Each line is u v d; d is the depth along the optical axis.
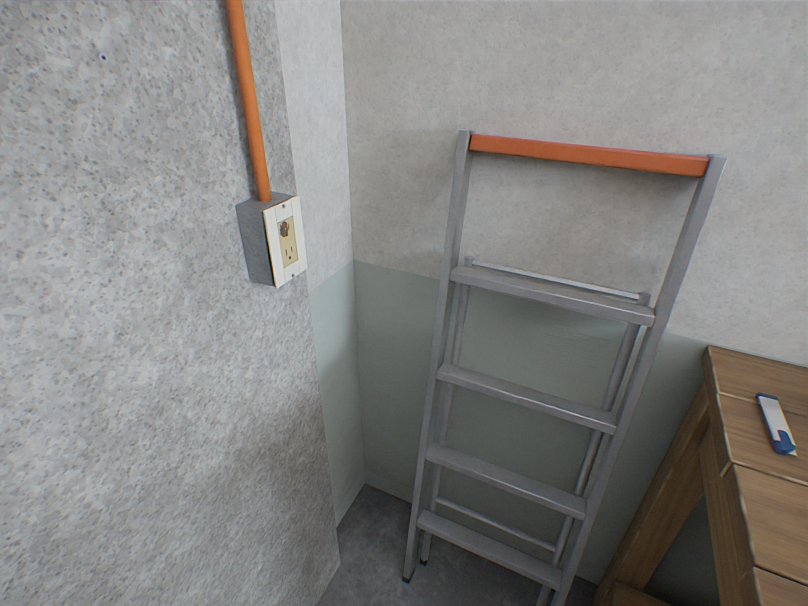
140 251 0.489
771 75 0.611
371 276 1.097
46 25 0.364
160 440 0.580
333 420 1.216
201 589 0.737
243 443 0.746
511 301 0.960
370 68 0.846
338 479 1.348
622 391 0.949
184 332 0.573
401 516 1.466
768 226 0.696
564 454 1.106
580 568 1.292
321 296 1.001
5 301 0.384
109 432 0.508
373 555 1.354
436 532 1.156
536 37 0.707
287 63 0.727
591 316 0.897
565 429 1.066
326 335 1.065
